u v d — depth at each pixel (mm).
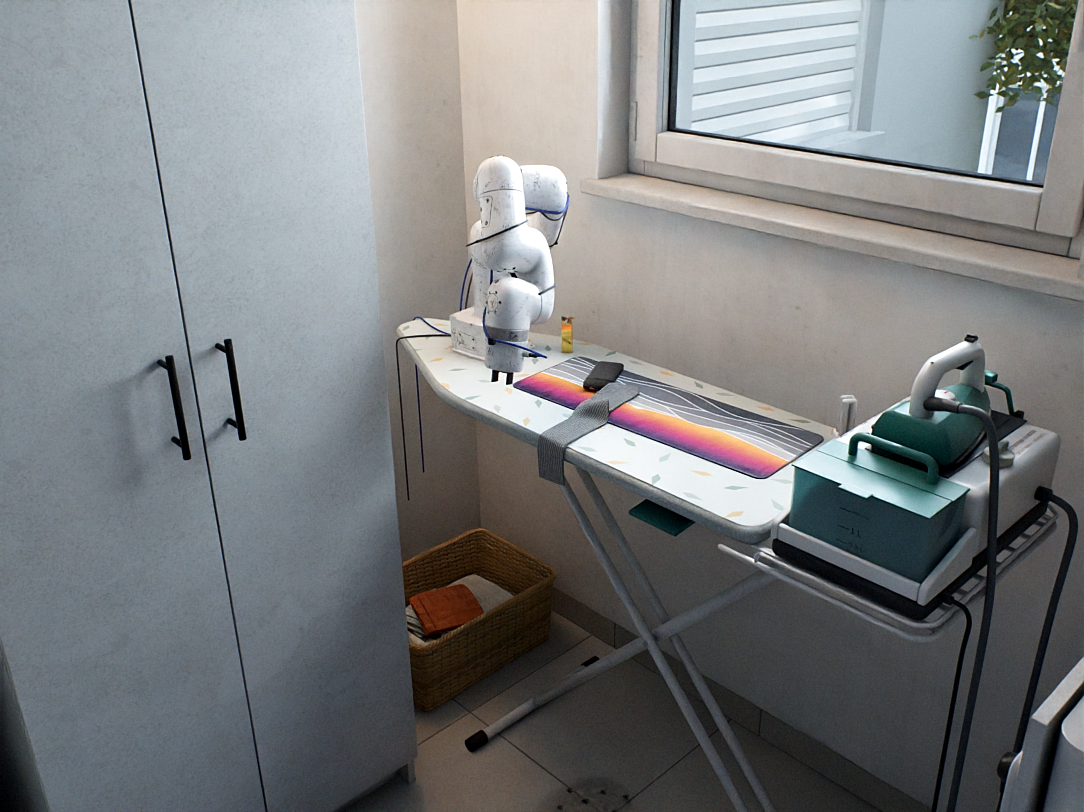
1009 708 1857
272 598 1800
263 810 1932
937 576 1329
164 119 1423
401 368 2572
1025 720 1631
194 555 1663
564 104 2215
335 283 1699
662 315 2190
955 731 1958
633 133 2185
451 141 2473
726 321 2068
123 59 1362
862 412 1897
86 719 1613
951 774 1995
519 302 1767
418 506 2753
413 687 2431
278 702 1879
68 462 1471
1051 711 1127
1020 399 1670
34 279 1365
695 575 2356
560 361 2124
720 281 2048
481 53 2358
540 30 2202
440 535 2845
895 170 1791
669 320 2180
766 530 1530
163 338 1516
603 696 2486
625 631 2597
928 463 1365
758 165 1989
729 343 2079
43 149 1326
